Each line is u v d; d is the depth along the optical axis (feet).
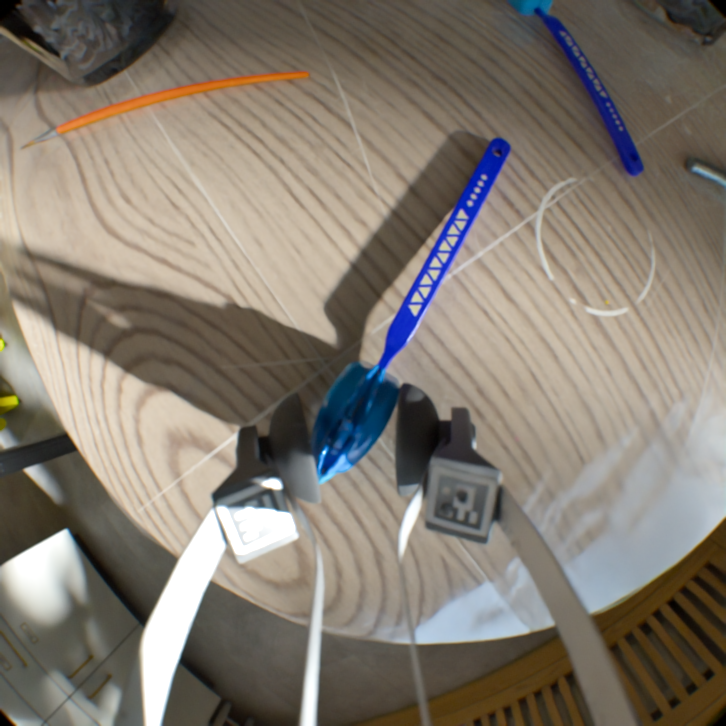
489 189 0.433
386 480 0.495
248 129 0.484
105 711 1.869
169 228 0.505
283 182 0.484
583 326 0.454
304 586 0.520
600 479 0.464
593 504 0.467
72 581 2.798
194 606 0.214
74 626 2.400
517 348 0.467
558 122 0.435
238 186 0.490
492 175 0.432
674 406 0.444
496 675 2.957
